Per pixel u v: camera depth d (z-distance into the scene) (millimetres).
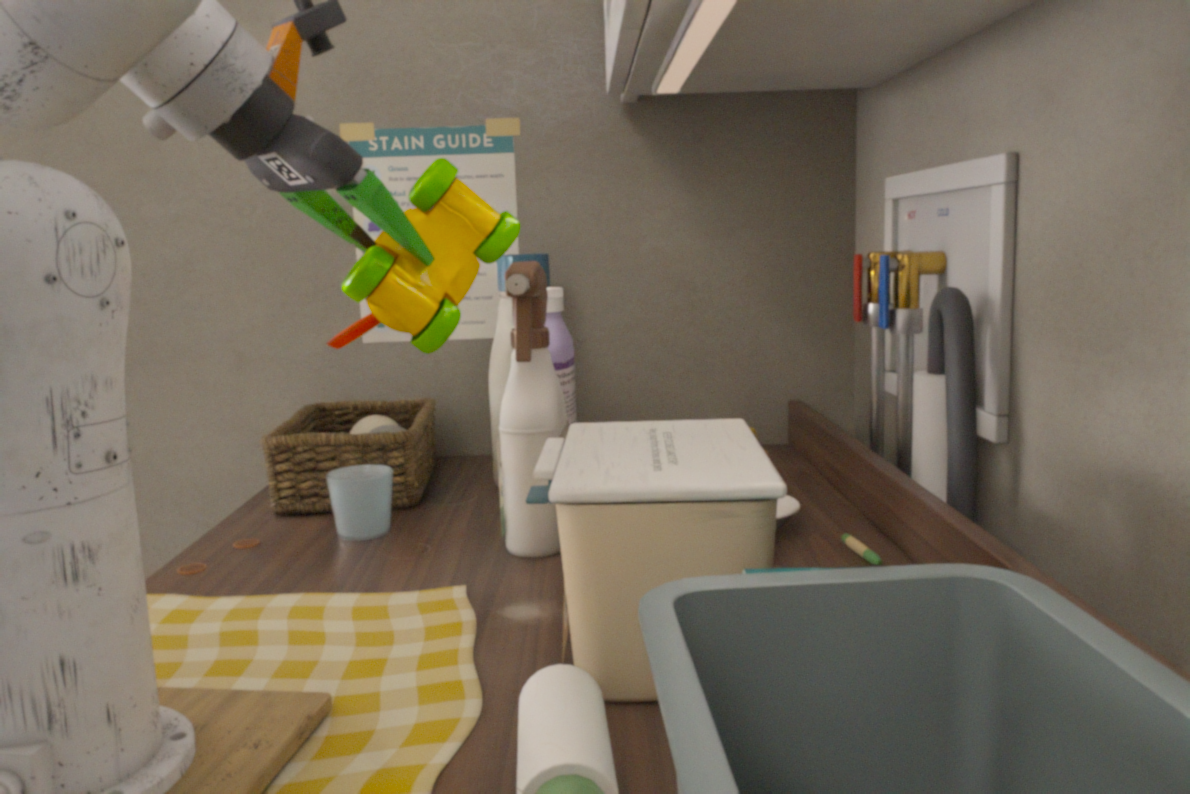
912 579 306
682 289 1257
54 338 420
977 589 305
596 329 1263
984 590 304
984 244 844
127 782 463
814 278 1258
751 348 1271
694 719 219
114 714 459
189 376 1263
